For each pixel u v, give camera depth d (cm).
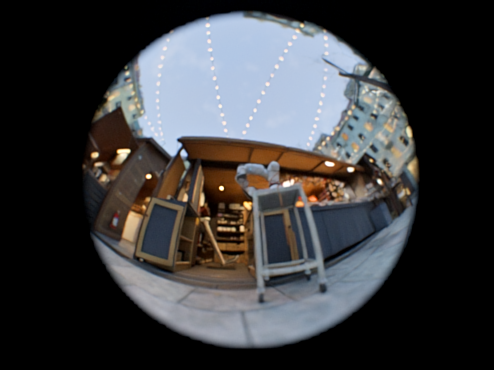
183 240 136.9
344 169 269.9
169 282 43.4
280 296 39.9
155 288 26.2
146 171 199.0
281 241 101.3
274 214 122.2
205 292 44.4
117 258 30.6
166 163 290.9
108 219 76.2
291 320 15.5
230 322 17.0
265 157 238.5
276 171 104.0
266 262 75.2
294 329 10.2
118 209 106.1
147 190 328.4
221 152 219.9
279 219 117.2
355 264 45.5
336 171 272.5
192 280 64.5
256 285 70.2
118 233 93.5
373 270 20.8
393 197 125.2
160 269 65.9
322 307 17.3
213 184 336.1
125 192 129.8
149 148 198.9
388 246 30.9
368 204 181.1
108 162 150.9
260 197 87.3
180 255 100.7
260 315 22.3
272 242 102.7
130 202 143.3
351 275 32.5
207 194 383.7
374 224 141.3
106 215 73.1
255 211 71.2
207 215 372.4
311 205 162.1
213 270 134.0
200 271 111.3
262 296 36.2
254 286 65.5
